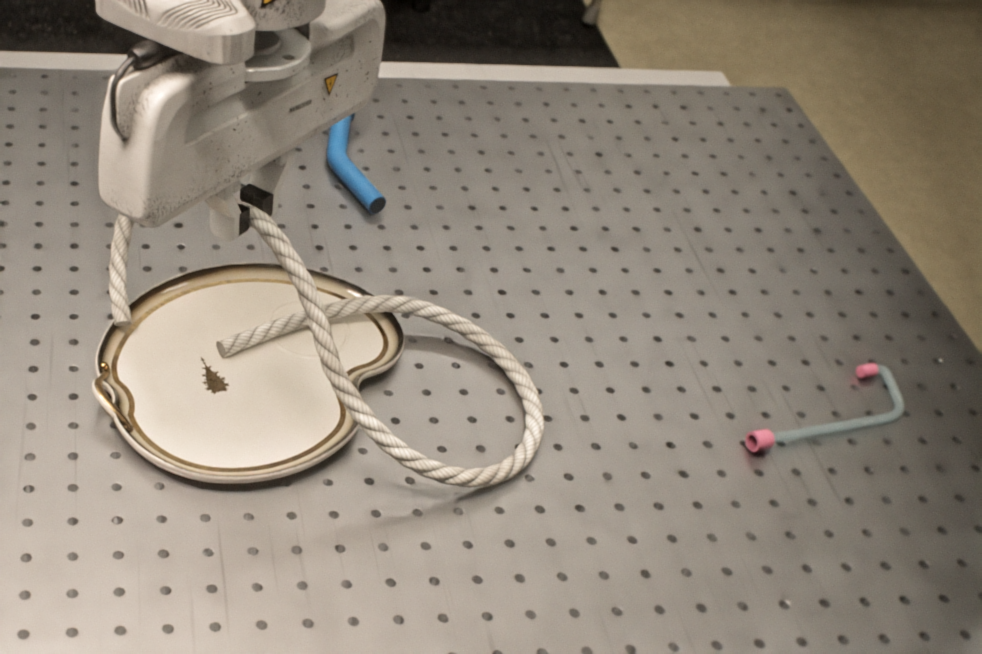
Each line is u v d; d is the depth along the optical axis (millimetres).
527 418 783
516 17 2726
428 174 978
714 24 2792
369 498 735
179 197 623
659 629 687
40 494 713
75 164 947
